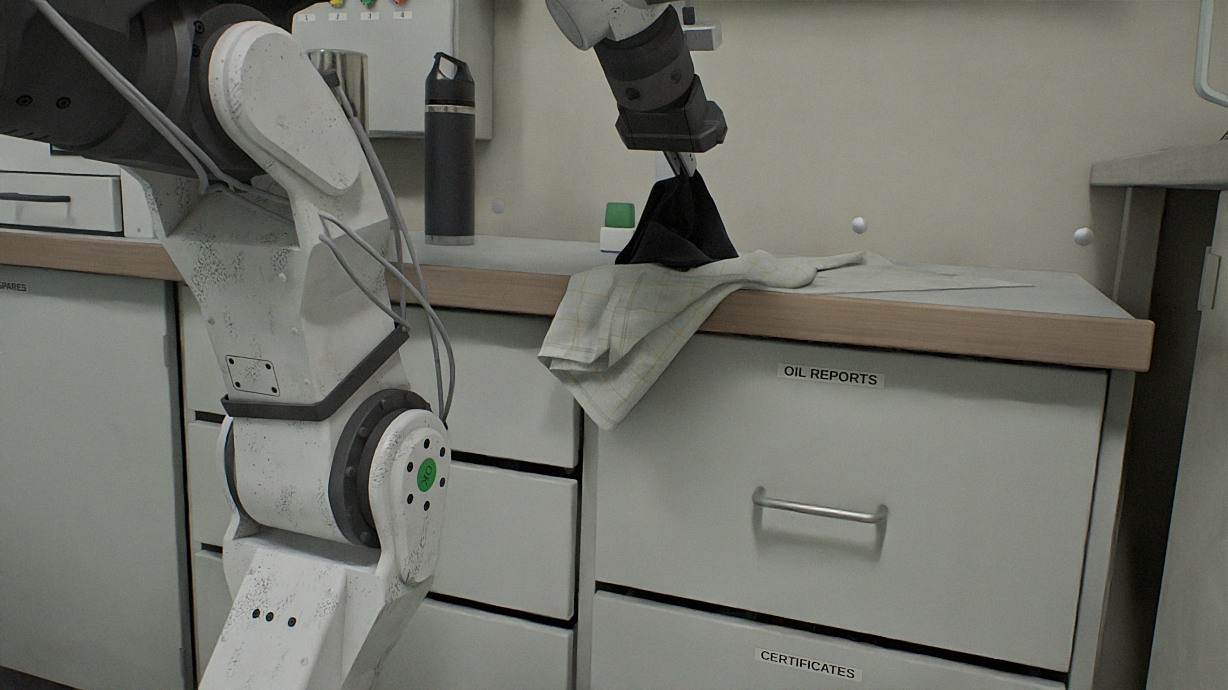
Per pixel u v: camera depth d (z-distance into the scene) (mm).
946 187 1317
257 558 829
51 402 1277
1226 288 665
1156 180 817
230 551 847
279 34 615
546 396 1008
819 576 932
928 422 872
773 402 921
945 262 1333
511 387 1022
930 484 880
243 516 857
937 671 905
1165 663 727
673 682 1008
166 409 1204
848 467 905
